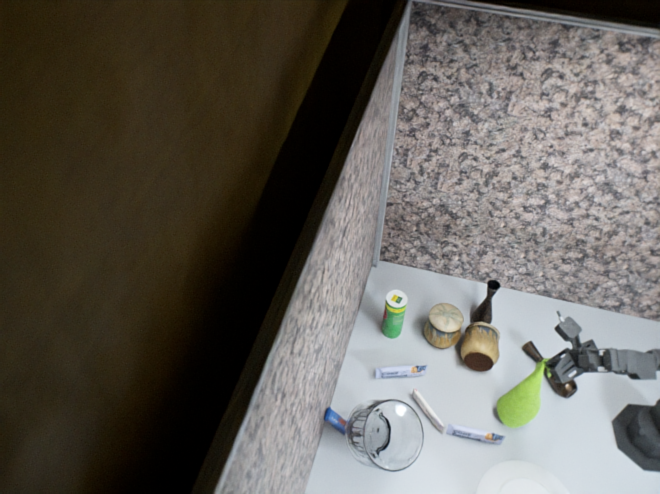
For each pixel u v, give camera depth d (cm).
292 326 102.3
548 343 202.4
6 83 38.4
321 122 138.3
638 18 185.5
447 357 197.9
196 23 63.9
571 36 147.4
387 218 207.6
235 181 86.0
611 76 151.9
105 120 50.3
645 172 168.9
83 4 44.6
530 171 178.5
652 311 206.6
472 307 211.2
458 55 158.4
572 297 211.8
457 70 161.5
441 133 177.0
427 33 156.3
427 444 178.7
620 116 158.9
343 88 158.2
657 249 187.1
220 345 94.3
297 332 107.9
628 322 208.8
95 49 47.1
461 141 177.2
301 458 148.1
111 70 49.8
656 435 173.5
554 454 177.8
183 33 61.3
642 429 173.9
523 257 204.2
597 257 195.7
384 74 146.2
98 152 50.2
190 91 65.6
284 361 102.1
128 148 54.9
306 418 141.8
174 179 65.8
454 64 160.5
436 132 177.2
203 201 75.4
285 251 127.0
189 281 76.0
